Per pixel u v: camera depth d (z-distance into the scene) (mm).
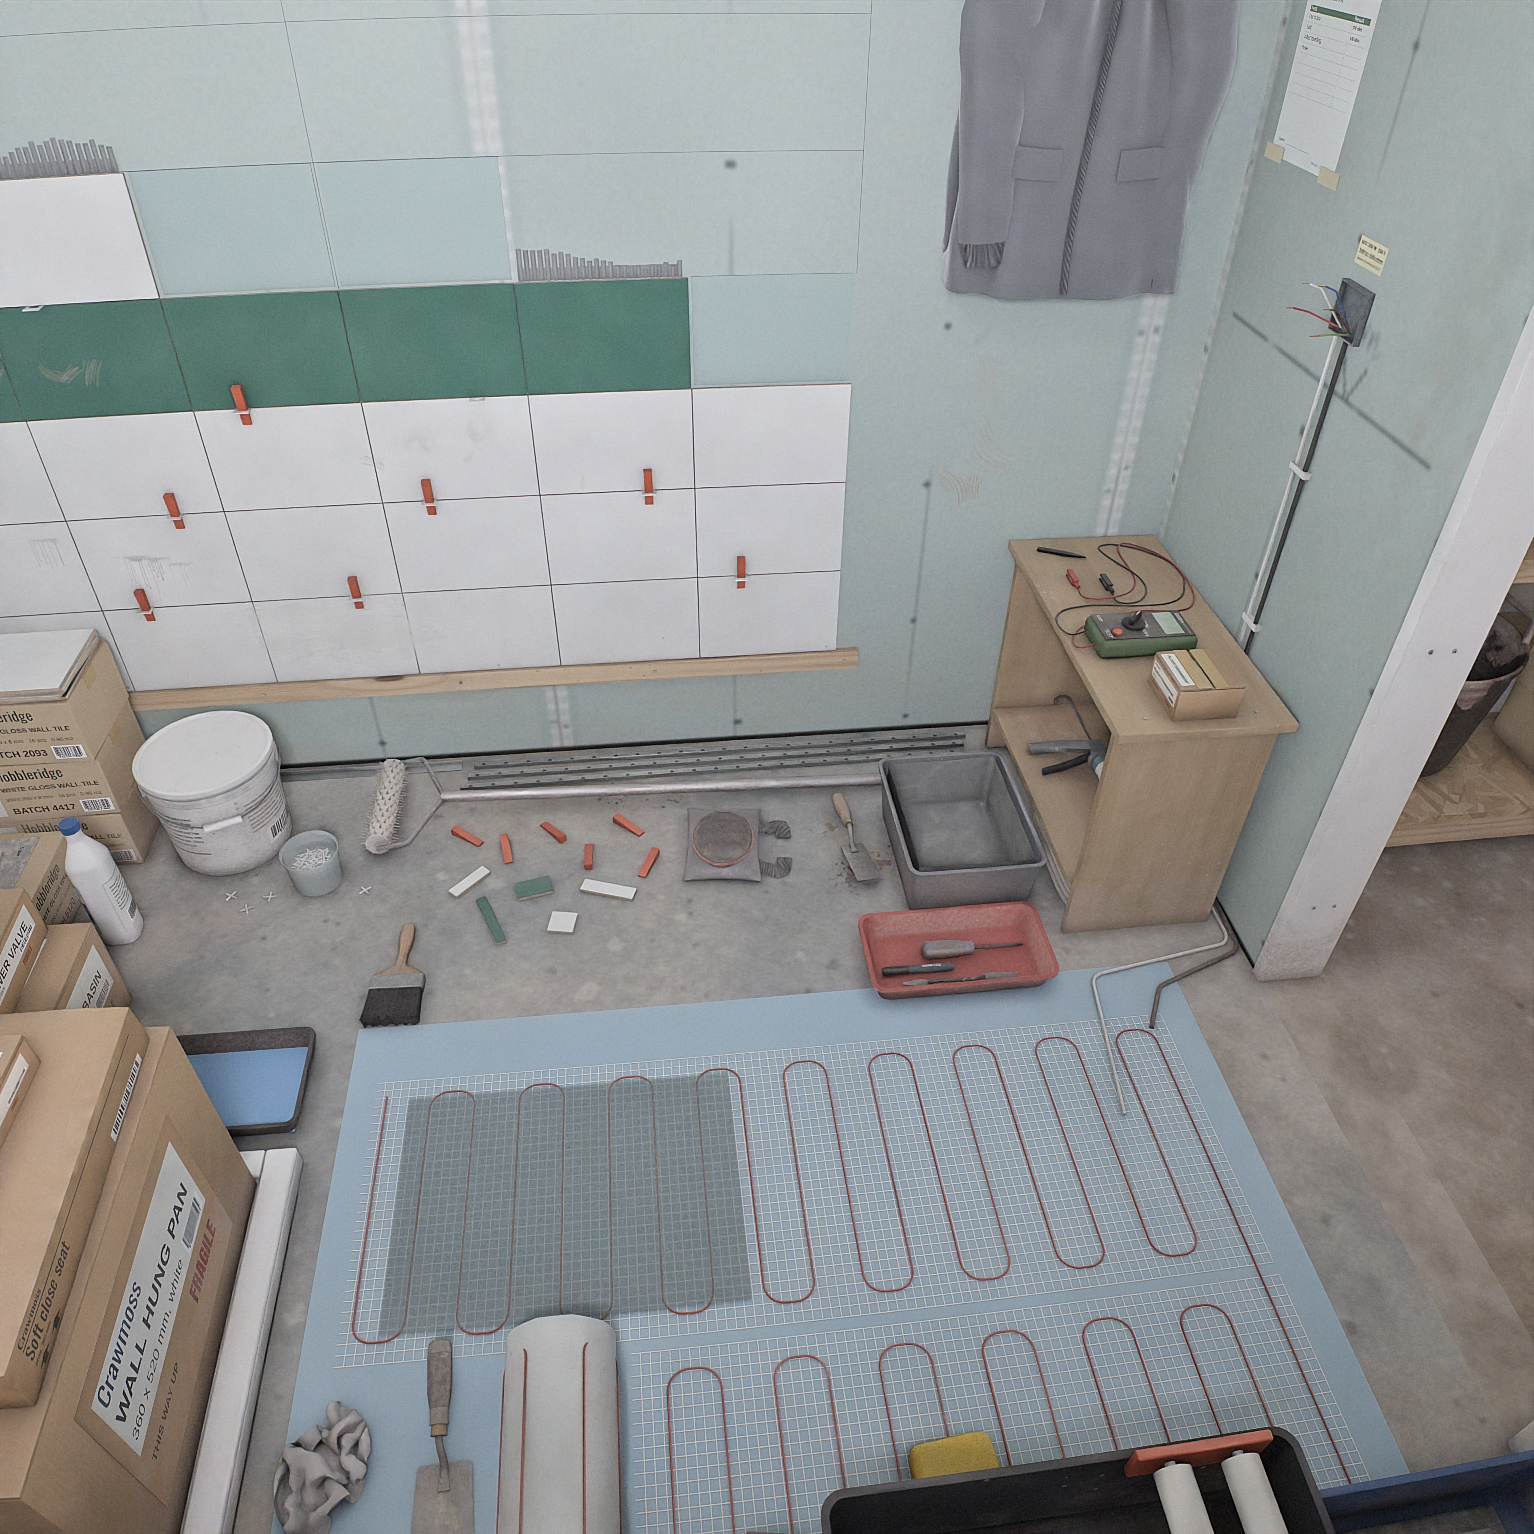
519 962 2137
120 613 2247
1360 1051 1999
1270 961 2083
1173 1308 1642
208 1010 2036
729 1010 2058
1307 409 1842
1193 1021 2049
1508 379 1388
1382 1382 1557
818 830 2428
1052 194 1844
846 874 2328
